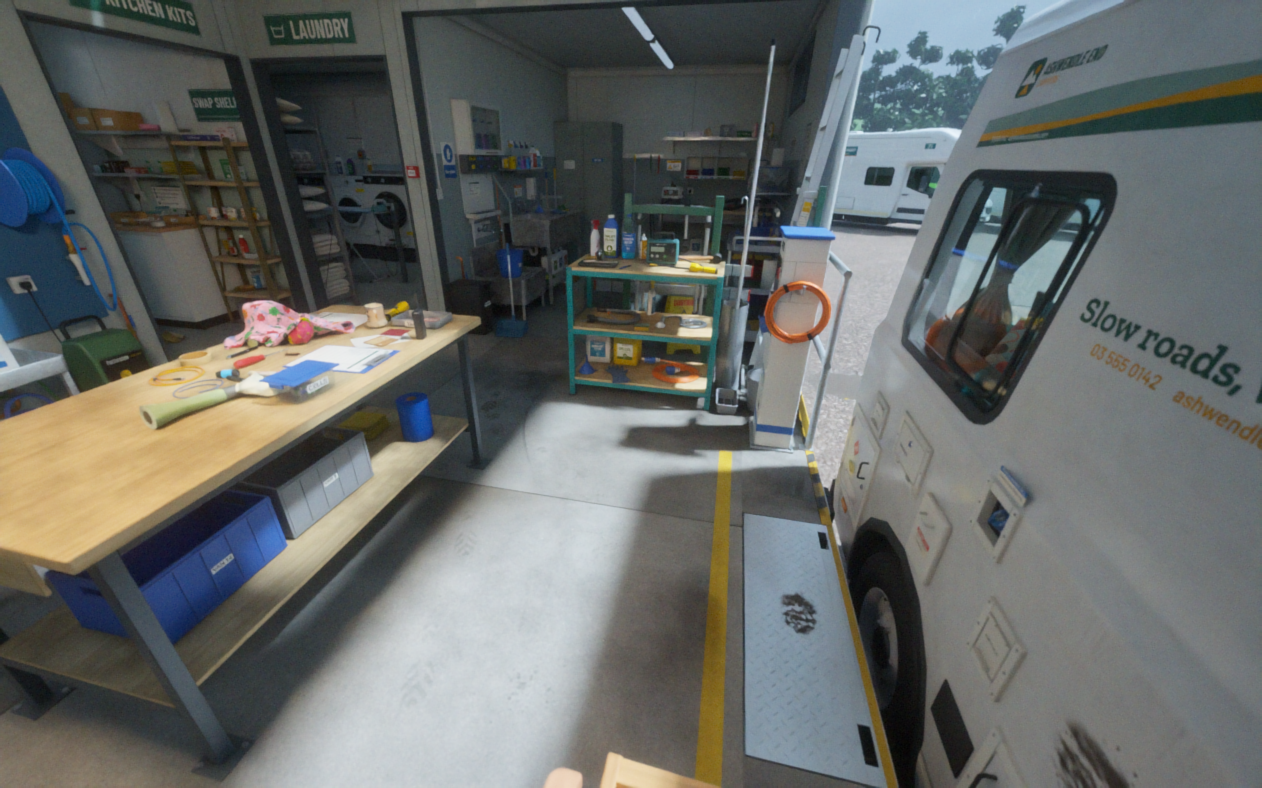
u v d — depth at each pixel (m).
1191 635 0.714
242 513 1.620
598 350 3.480
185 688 1.168
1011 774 0.992
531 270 5.238
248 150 4.149
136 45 3.957
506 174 5.242
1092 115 1.164
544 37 4.960
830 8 3.258
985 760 1.079
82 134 4.255
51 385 2.878
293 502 1.663
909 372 1.789
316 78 7.359
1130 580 0.823
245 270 4.692
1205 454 0.746
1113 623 0.811
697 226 7.094
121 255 3.138
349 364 1.723
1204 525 0.727
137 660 1.283
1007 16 45.578
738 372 3.395
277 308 1.971
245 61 3.767
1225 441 0.722
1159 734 0.710
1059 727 0.896
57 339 2.881
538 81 5.768
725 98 6.333
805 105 4.035
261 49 3.748
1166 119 0.952
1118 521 0.867
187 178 4.246
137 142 4.345
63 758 1.300
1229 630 0.669
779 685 1.515
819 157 2.784
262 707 1.429
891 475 1.842
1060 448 1.034
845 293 2.354
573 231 5.822
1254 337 0.713
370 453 2.192
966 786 1.137
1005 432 1.223
